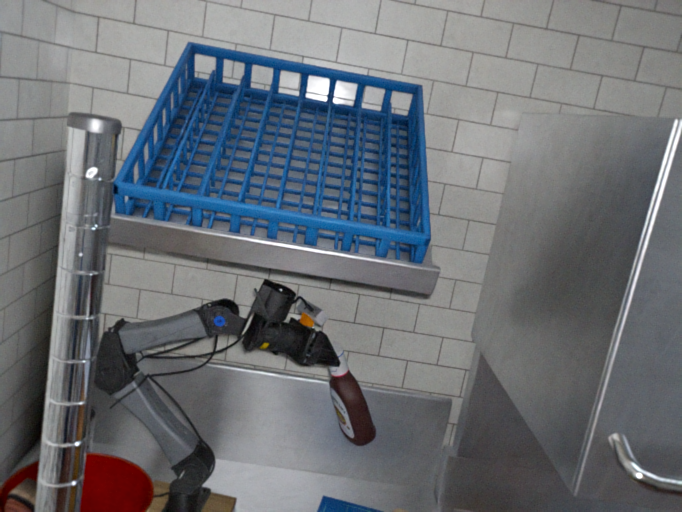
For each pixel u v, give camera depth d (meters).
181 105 1.353
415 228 1.174
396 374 1.657
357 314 1.619
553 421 1.064
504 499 1.660
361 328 1.627
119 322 1.357
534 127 1.395
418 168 1.240
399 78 1.494
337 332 1.628
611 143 1.023
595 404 0.940
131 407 1.329
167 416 1.354
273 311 1.280
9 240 1.302
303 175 1.270
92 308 0.361
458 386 1.669
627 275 0.906
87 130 0.335
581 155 1.128
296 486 1.615
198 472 1.352
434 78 1.496
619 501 0.962
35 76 1.300
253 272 1.587
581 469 0.950
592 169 1.074
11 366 1.416
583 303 1.026
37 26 1.276
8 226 1.288
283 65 1.382
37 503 0.386
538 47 1.487
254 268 1.585
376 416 1.658
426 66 1.490
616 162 0.995
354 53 1.479
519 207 1.404
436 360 1.652
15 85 1.224
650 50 1.496
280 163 1.286
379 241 1.148
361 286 1.603
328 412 1.652
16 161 1.276
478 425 1.613
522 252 1.339
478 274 1.604
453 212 1.567
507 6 1.466
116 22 1.452
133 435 1.651
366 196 1.255
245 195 1.129
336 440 1.670
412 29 1.471
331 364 1.384
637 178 0.924
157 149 1.217
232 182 1.206
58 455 0.376
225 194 1.181
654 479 0.877
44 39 1.314
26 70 1.258
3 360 1.370
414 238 1.040
